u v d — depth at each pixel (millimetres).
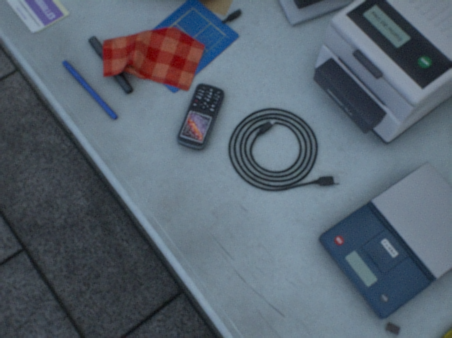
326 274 885
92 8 1069
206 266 888
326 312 864
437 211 885
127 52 1013
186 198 930
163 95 1002
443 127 984
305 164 955
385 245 868
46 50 1033
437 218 881
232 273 884
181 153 960
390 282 850
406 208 886
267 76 1019
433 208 887
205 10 1069
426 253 860
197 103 979
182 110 991
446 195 895
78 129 975
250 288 876
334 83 912
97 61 1027
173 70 1011
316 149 961
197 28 1053
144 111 990
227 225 913
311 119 988
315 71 931
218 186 938
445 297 875
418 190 898
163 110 991
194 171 948
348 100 901
